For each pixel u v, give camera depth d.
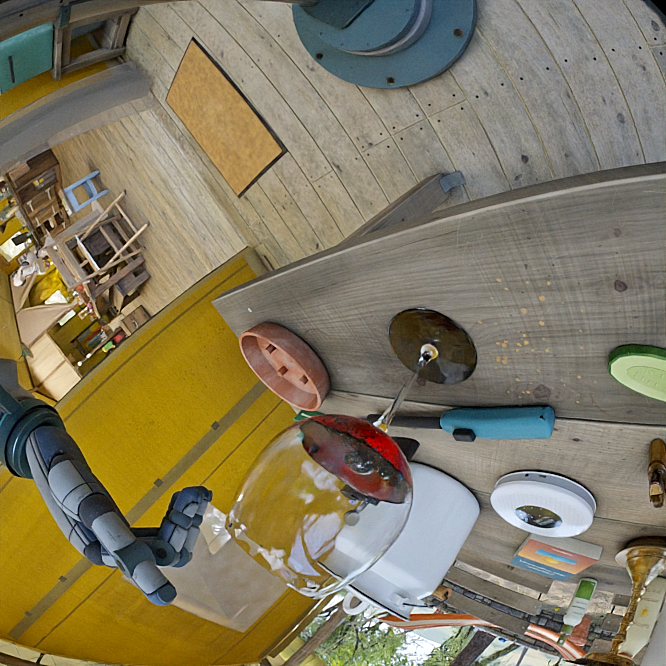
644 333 0.104
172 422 1.401
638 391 0.115
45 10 0.128
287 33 0.643
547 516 0.235
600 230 0.100
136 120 1.451
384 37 0.441
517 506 0.266
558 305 0.147
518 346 0.189
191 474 1.448
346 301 0.293
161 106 1.238
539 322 0.165
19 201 3.128
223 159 1.279
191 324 1.464
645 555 0.133
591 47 0.203
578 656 0.547
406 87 0.612
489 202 0.149
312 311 0.344
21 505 0.934
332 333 0.347
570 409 0.180
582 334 0.143
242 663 1.524
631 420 0.135
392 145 0.785
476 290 0.188
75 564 1.046
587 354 0.146
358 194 1.005
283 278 0.336
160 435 1.365
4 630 0.662
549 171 0.518
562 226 0.117
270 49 0.722
